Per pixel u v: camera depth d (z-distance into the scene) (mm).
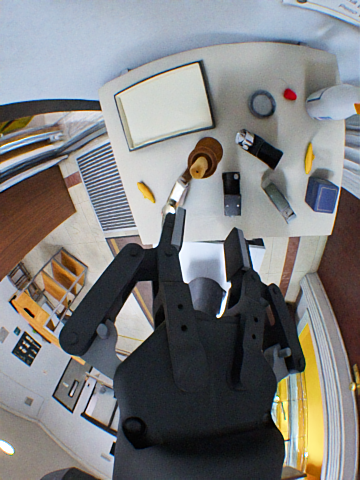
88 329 54
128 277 73
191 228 419
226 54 189
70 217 1592
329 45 100
